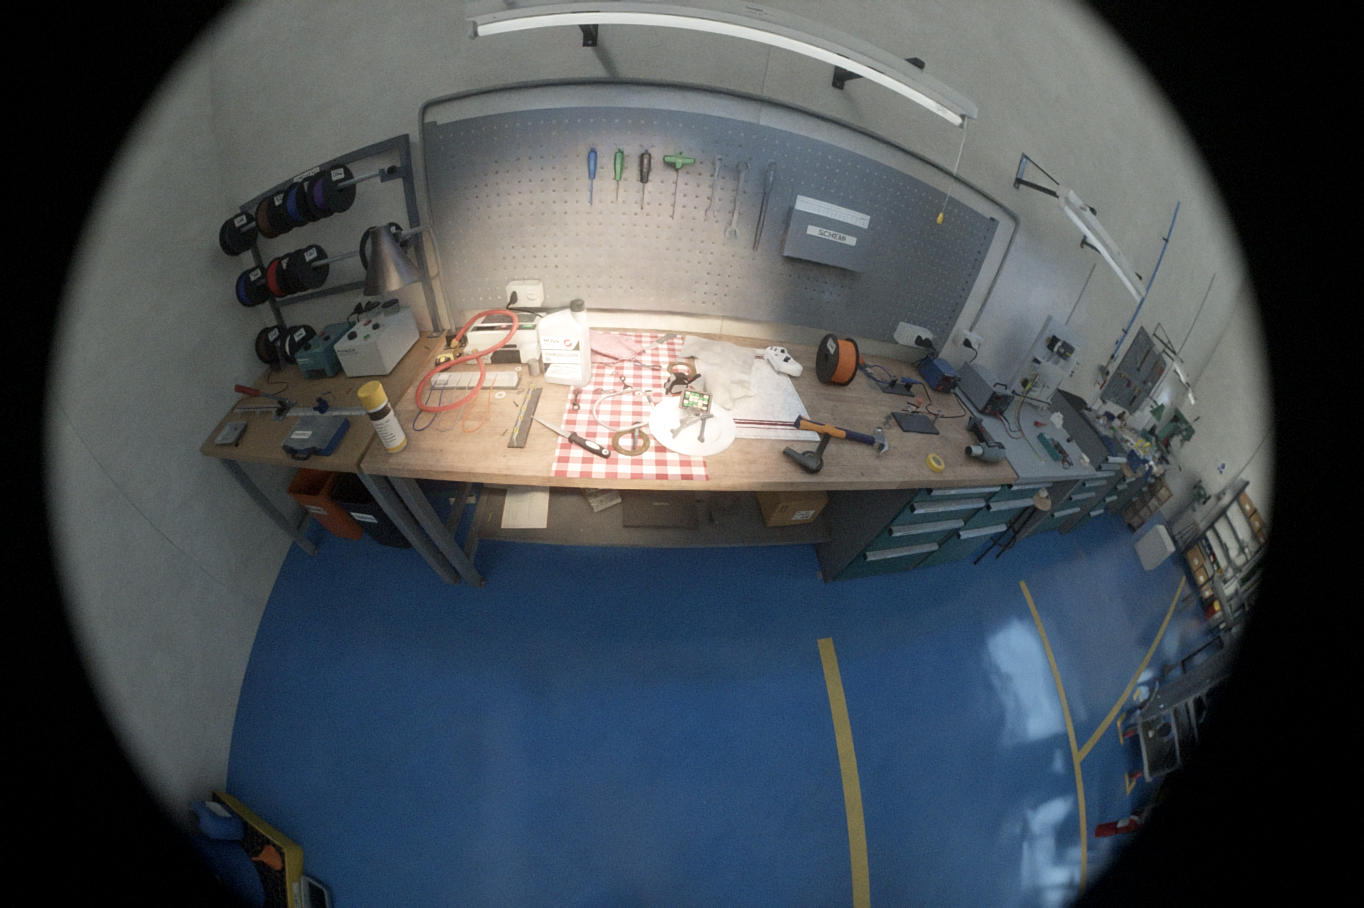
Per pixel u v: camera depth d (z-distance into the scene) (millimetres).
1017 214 863
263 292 845
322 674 951
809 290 1191
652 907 563
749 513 1655
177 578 515
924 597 1524
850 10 461
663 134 808
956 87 564
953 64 497
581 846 736
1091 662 990
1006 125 595
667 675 1265
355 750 778
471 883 526
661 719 1134
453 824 696
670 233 1046
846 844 707
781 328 1391
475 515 1502
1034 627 1296
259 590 1028
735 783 951
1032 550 1721
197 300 603
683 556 1666
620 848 746
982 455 956
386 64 504
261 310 1023
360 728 855
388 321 1026
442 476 800
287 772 552
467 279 1100
